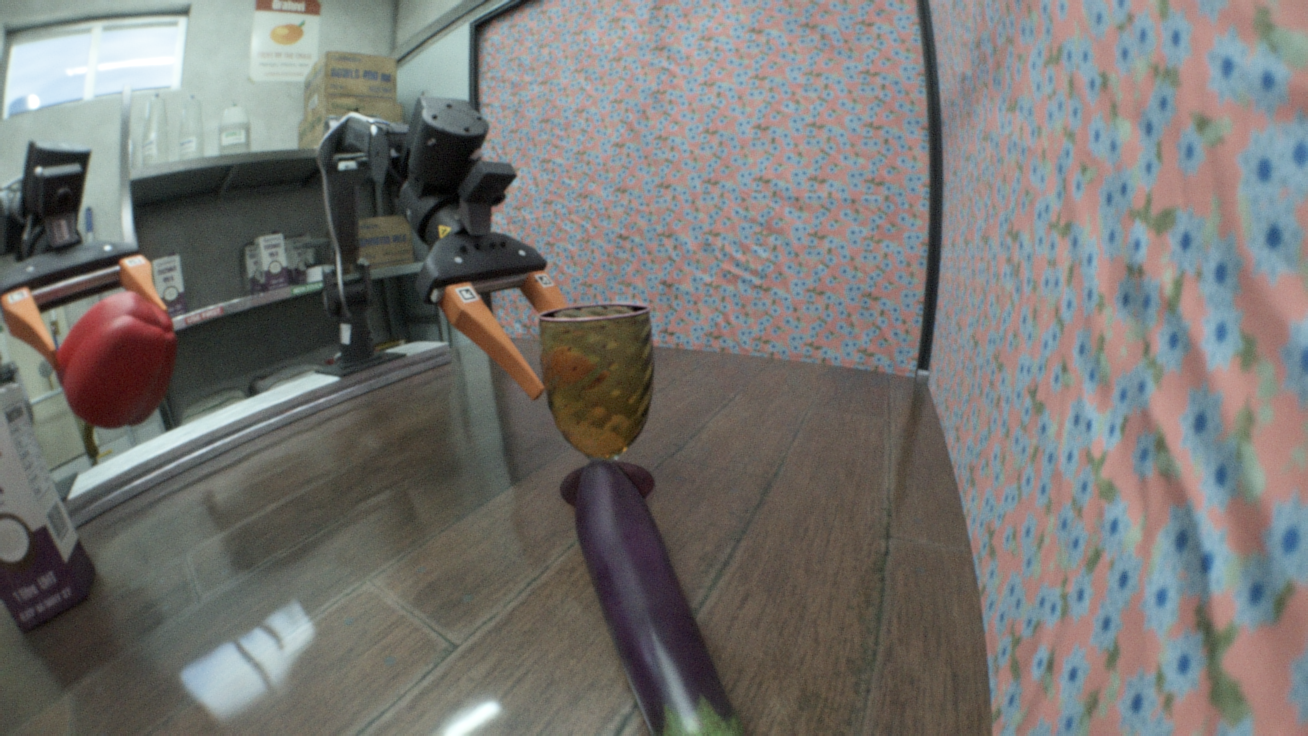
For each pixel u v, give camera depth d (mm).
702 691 141
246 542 273
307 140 1134
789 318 709
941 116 447
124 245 167
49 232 102
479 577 259
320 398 596
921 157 503
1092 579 98
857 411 500
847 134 543
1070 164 120
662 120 670
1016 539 177
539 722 167
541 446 439
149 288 168
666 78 631
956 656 177
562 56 693
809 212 624
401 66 1386
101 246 149
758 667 192
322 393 593
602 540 230
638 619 178
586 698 180
